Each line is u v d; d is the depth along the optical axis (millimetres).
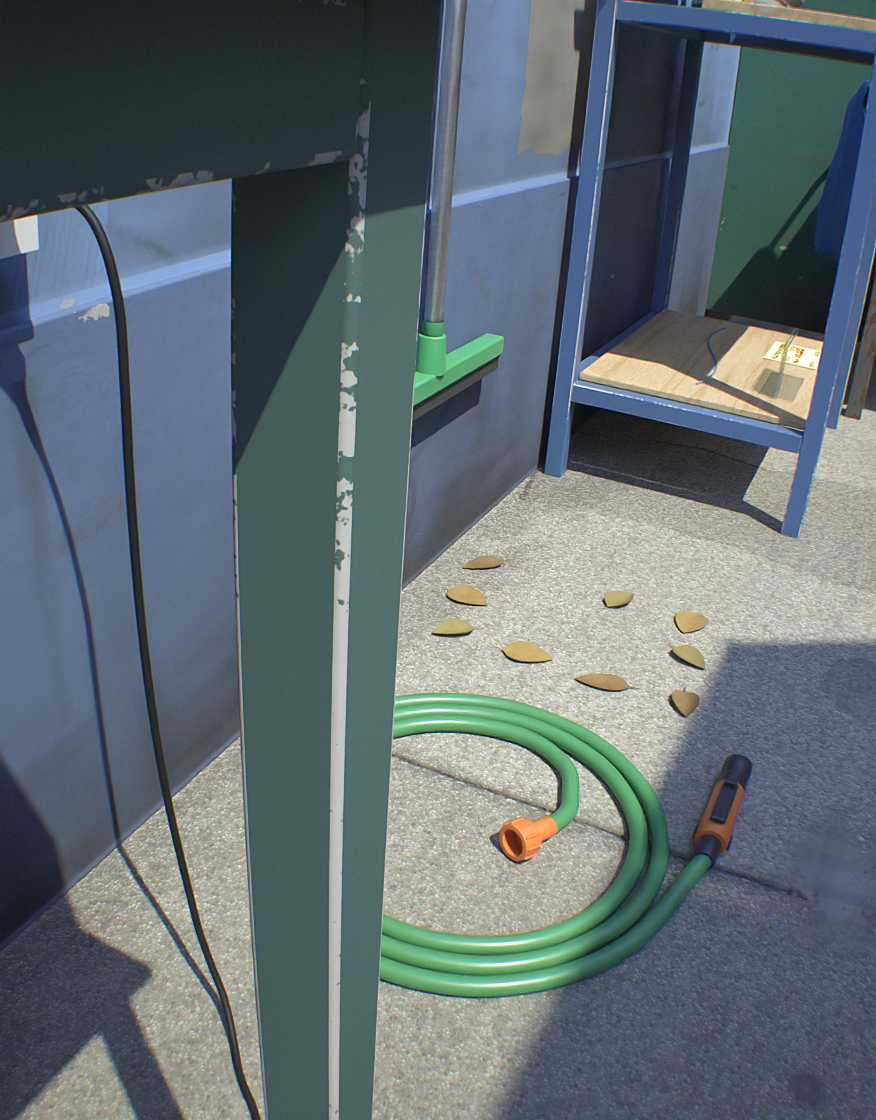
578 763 1078
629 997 803
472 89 1181
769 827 1000
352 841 220
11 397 662
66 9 91
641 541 1562
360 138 149
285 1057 260
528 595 1390
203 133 116
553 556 1497
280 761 210
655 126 1952
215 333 854
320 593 187
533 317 1564
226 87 117
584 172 1527
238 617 199
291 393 172
